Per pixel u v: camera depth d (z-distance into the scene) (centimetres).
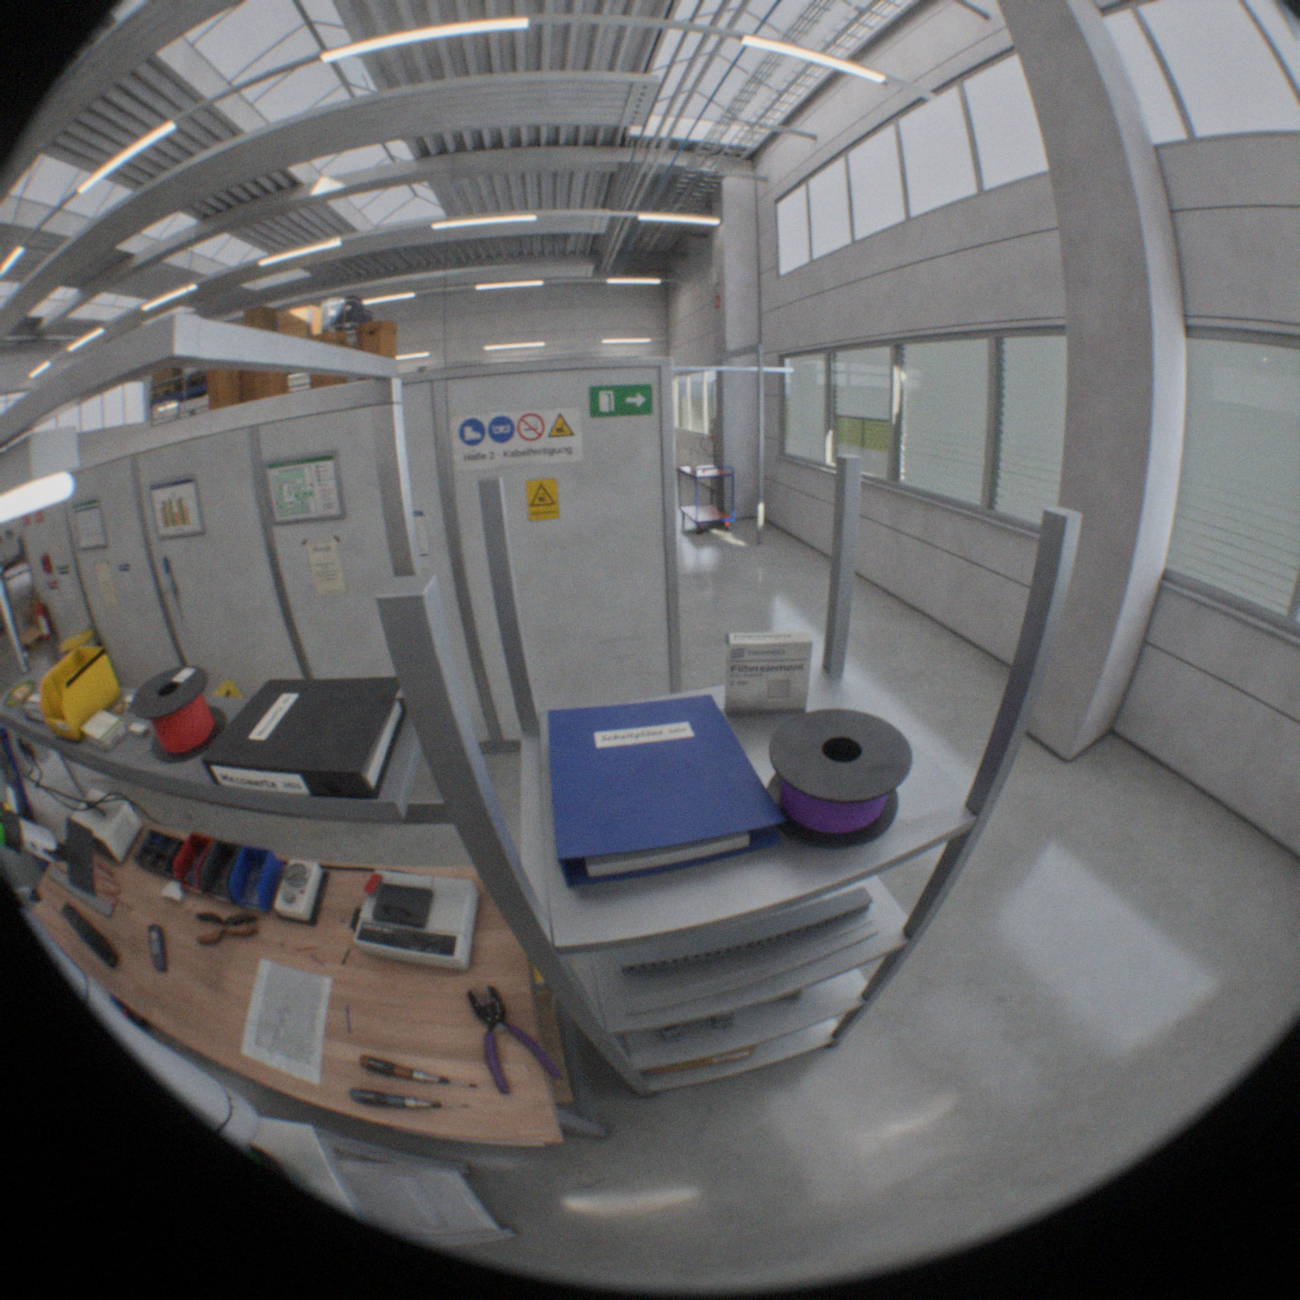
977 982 100.1
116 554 146.9
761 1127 58.9
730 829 52.7
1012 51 185.8
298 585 197.4
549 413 217.6
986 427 328.5
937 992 101.3
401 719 69.8
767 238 634.4
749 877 50.0
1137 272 144.2
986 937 119.1
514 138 526.5
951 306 337.5
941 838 52.8
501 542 72.7
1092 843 145.8
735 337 694.1
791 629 401.4
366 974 51.8
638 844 49.7
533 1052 44.8
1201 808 130.6
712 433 759.9
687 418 1158.7
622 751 67.1
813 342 559.6
